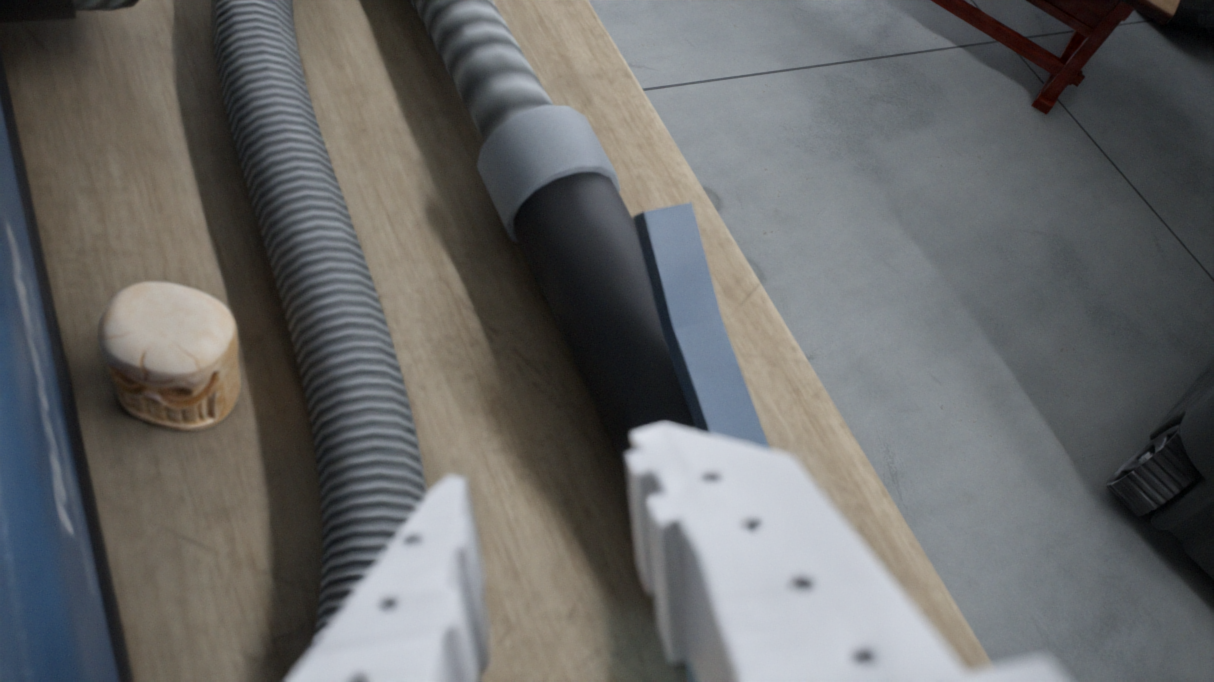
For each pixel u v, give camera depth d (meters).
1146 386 1.610
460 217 0.305
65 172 0.278
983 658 0.265
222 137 0.299
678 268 0.238
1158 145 2.016
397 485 0.225
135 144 0.290
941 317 1.579
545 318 0.292
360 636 0.084
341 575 0.213
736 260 0.325
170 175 0.287
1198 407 1.336
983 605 1.299
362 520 0.219
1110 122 2.018
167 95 0.303
